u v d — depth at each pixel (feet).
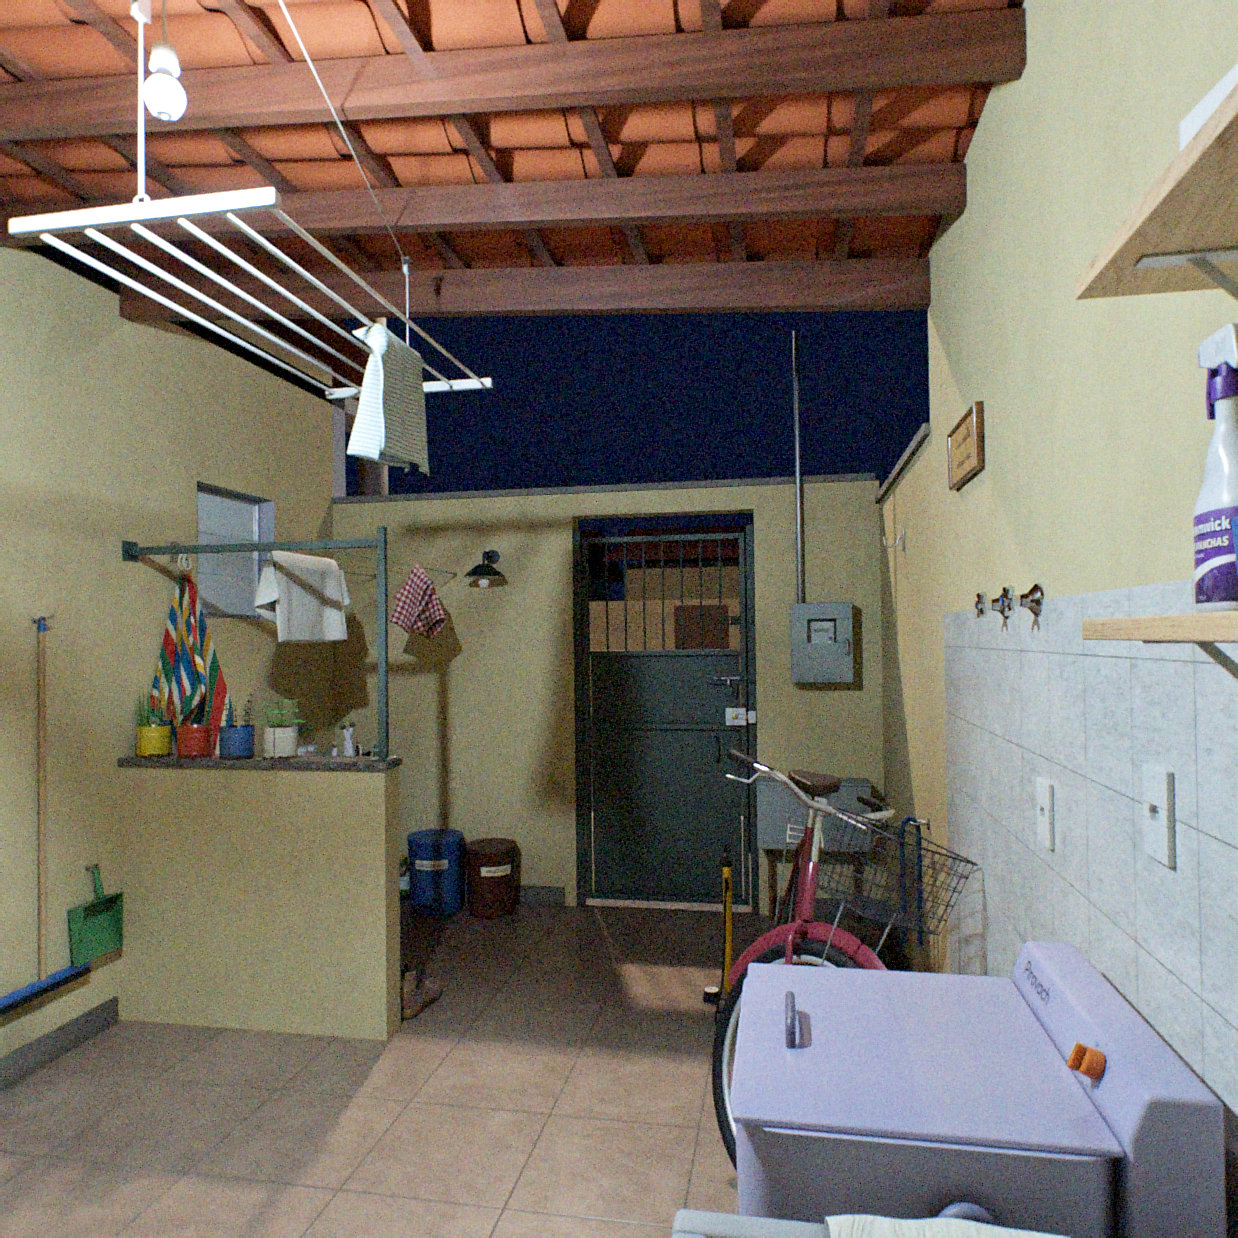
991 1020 4.130
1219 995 3.324
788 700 15.040
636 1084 9.396
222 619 13.330
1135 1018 3.679
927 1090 3.504
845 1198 3.258
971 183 7.402
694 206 8.017
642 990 11.896
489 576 15.899
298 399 15.525
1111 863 4.413
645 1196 7.512
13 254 9.787
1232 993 3.226
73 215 5.502
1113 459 4.330
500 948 13.580
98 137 8.306
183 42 6.772
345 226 8.661
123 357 11.403
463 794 16.107
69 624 10.475
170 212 5.374
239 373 13.843
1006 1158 3.151
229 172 8.822
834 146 7.766
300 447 15.565
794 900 10.128
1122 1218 3.137
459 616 16.167
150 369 11.888
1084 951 4.837
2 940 9.518
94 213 5.474
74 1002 10.462
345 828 10.644
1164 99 3.699
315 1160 8.092
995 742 6.819
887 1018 4.165
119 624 11.263
